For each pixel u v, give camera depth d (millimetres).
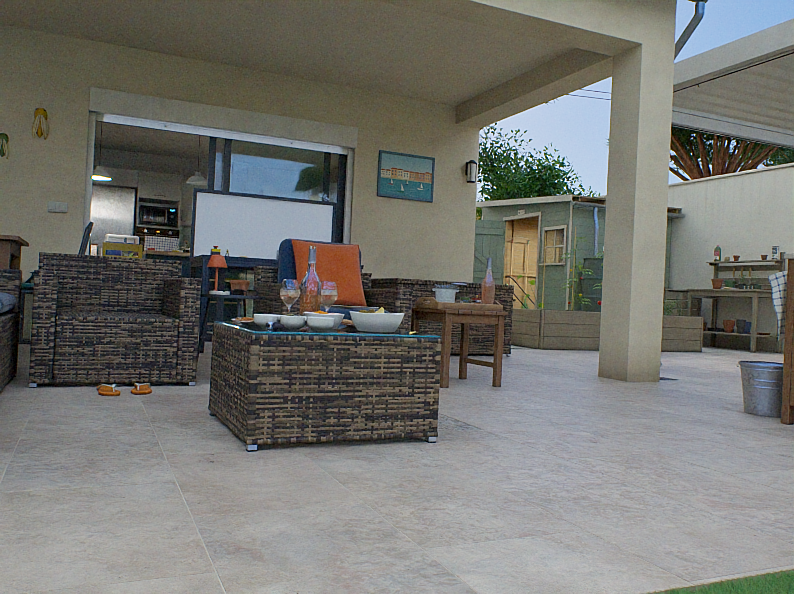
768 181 9982
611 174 5061
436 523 1558
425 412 2420
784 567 1390
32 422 2452
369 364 2328
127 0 5016
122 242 8234
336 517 1566
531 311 8086
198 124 6196
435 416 2436
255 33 5536
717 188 10792
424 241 7174
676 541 1515
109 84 5941
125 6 5126
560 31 4690
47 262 3930
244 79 6405
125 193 9753
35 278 3233
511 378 4670
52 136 5770
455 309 4051
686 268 11277
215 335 2722
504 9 4382
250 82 6428
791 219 9625
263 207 6433
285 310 3719
